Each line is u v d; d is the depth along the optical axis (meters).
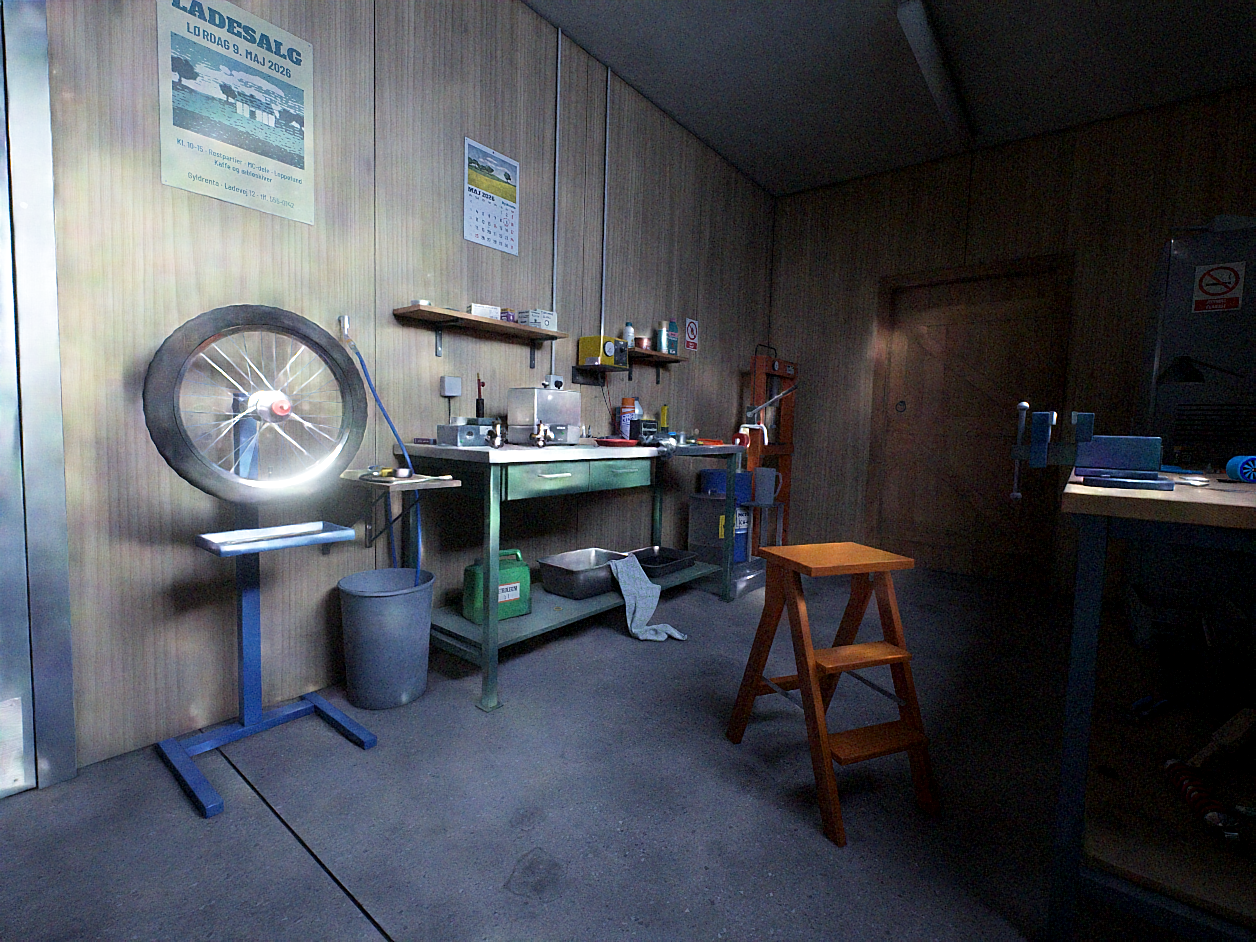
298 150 1.923
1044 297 3.717
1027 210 3.672
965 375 4.011
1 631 1.433
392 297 2.219
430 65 2.277
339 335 2.073
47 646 1.497
